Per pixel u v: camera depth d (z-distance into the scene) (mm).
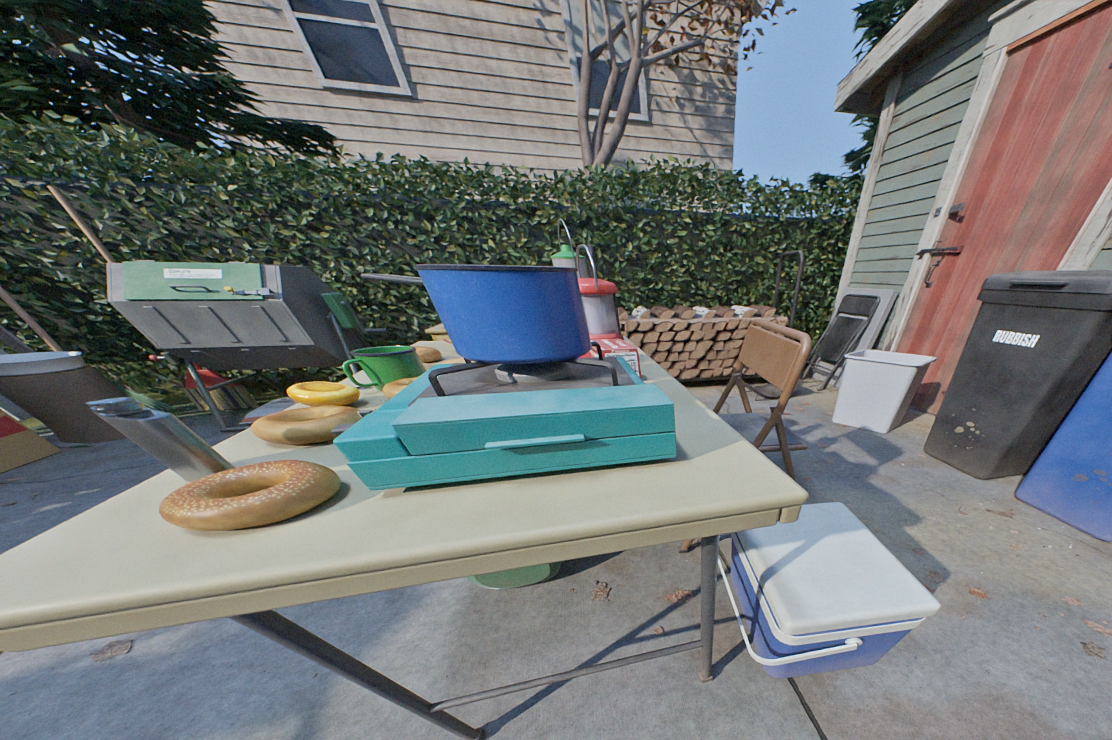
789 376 815
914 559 1186
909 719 756
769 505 348
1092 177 1477
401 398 391
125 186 1903
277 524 300
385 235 2205
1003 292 1306
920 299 2323
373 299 2452
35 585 240
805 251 2858
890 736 728
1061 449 1290
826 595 677
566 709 766
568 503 332
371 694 788
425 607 994
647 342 2573
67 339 2162
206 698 777
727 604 1015
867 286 2721
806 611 644
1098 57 1392
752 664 859
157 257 2060
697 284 2878
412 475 327
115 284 1633
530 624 950
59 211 1856
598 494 347
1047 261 1672
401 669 838
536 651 882
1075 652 897
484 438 321
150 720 738
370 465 310
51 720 736
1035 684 825
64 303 2121
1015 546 1246
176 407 2395
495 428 318
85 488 1509
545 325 390
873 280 2648
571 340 420
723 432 487
